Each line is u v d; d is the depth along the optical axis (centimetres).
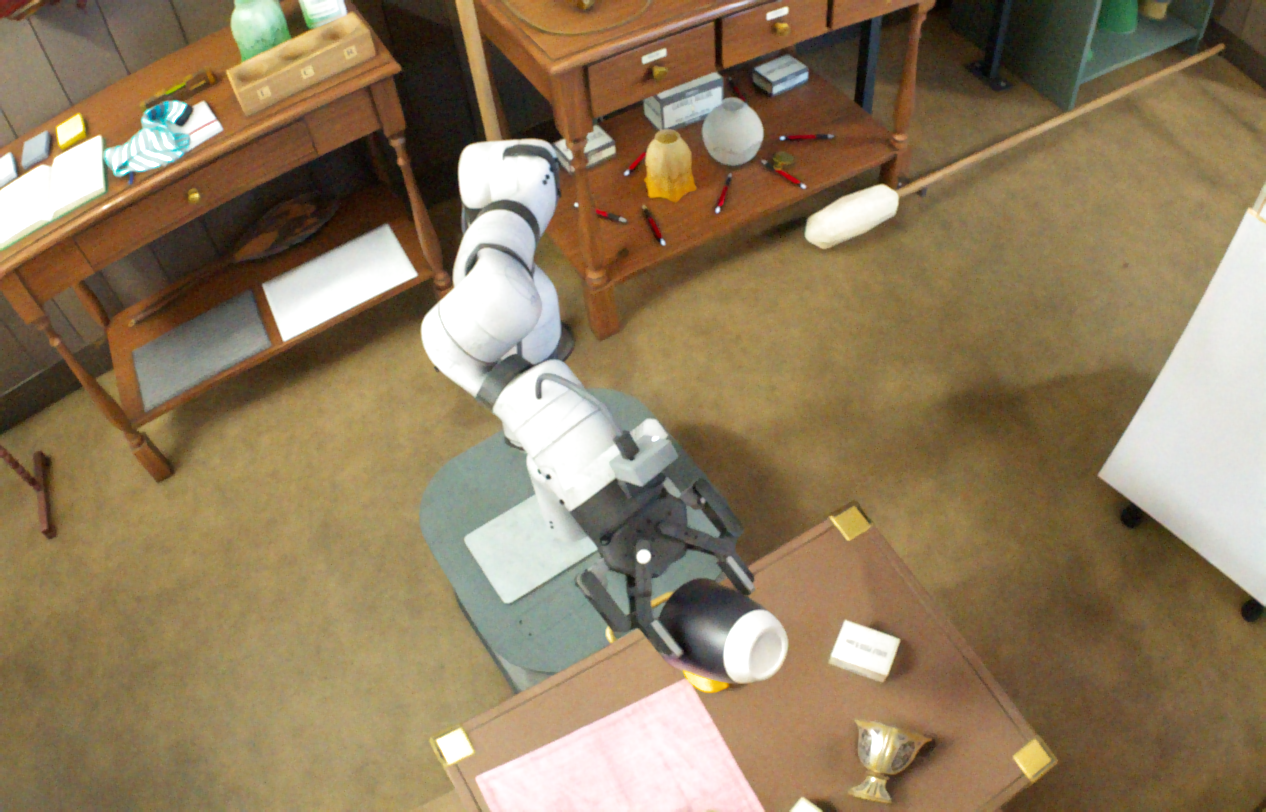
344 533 193.5
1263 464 135.2
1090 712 156.9
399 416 210.2
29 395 214.8
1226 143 248.6
